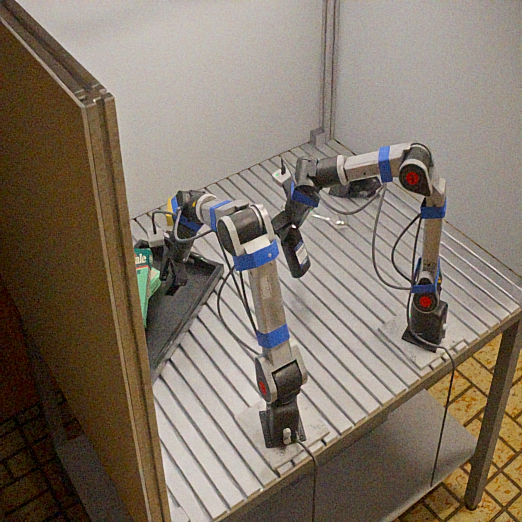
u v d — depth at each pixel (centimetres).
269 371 144.8
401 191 221.3
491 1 170.6
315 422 156.4
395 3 199.0
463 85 187.4
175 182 217.1
